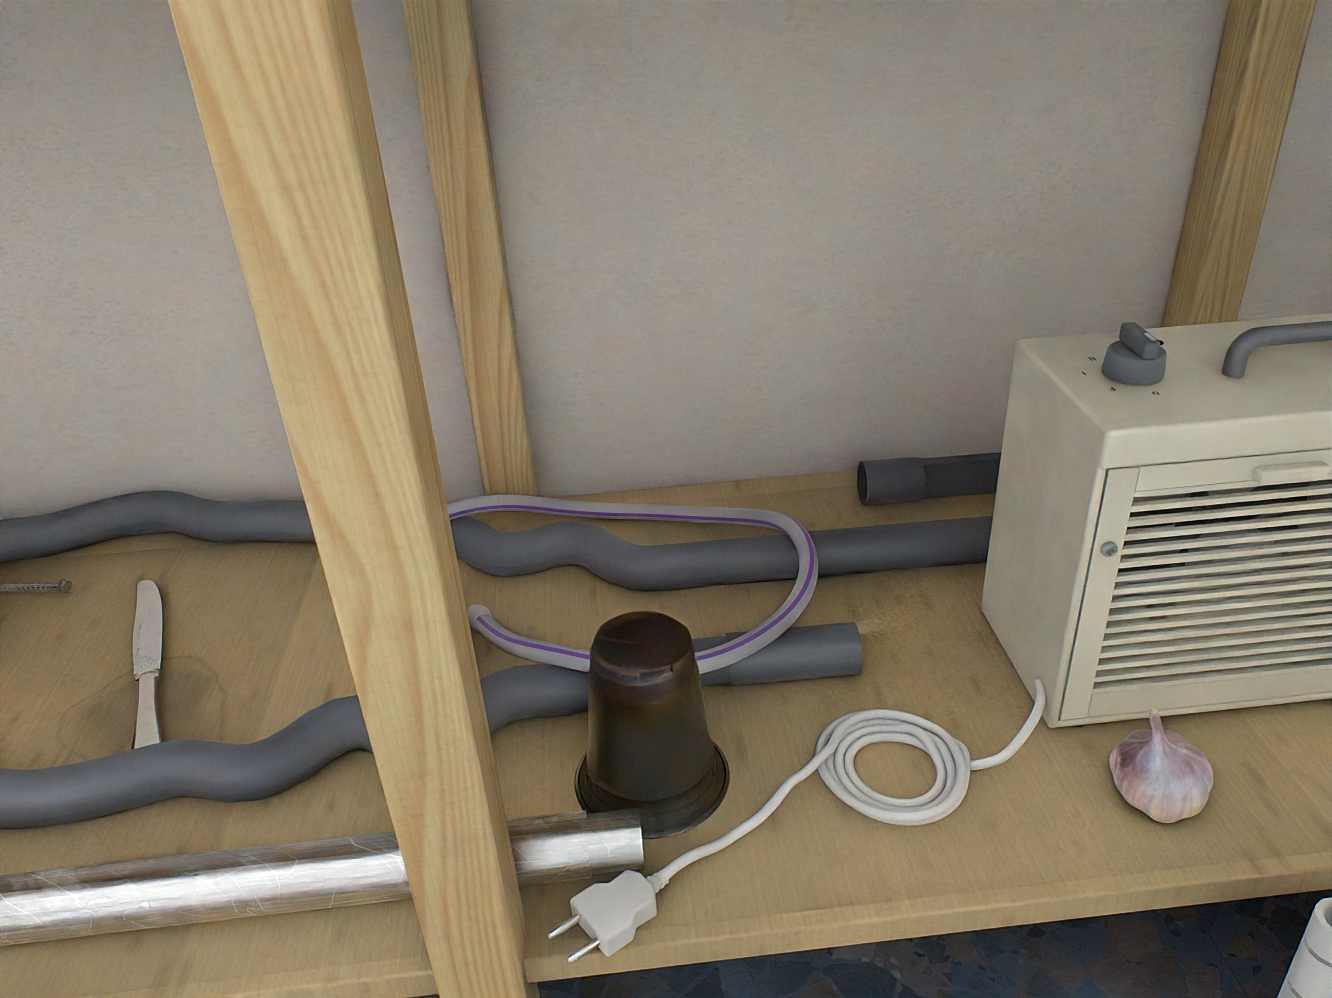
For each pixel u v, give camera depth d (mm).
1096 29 830
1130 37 836
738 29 804
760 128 843
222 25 304
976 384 984
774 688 731
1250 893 590
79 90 781
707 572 814
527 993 563
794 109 838
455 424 952
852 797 630
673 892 591
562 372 936
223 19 303
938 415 997
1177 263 930
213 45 306
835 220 889
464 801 474
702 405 967
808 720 703
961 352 965
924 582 828
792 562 816
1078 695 661
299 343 355
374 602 413
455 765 462
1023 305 947
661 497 956
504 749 693
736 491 959
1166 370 619
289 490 970
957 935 730
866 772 661
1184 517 596
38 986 560
